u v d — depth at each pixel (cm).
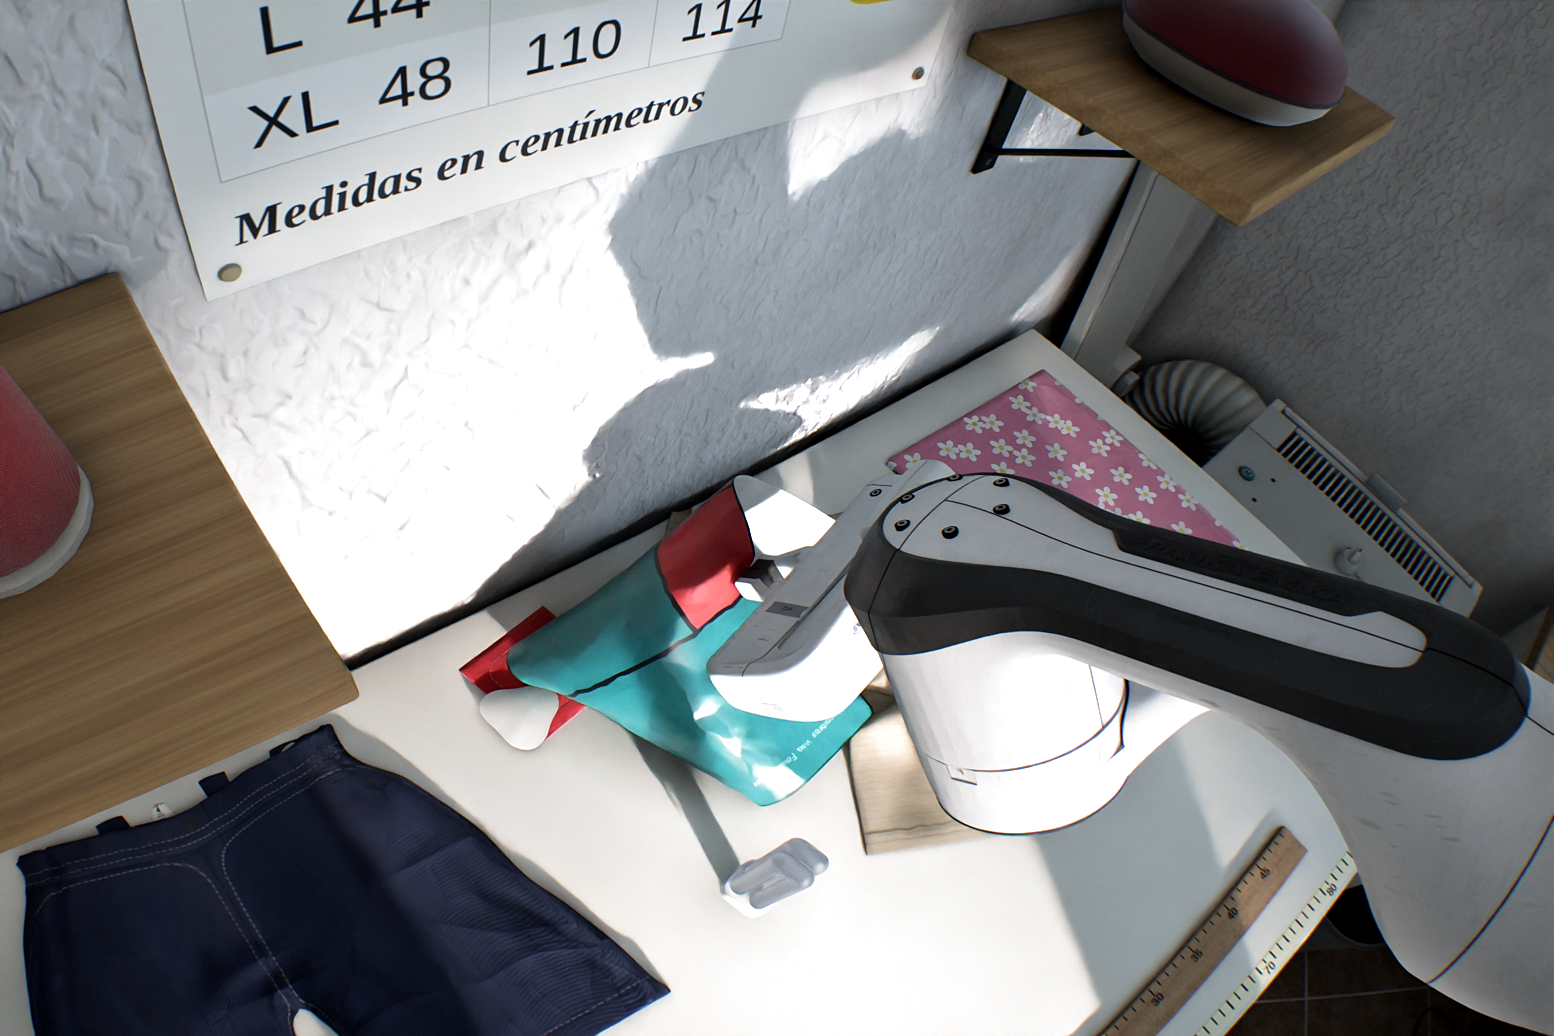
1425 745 18.5
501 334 50.3
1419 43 82.2
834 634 49.7
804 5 42.7
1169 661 25.6
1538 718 17.5
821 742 62.8
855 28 45.9
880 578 34.7
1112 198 86.5
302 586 58.6
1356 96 54.3
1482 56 75.8
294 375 44.0
